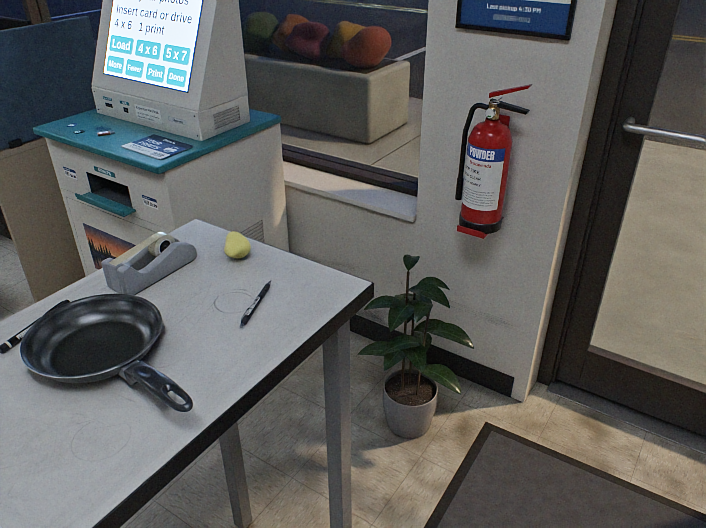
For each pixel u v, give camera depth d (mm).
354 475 1934
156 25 1946
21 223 2517
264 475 1935
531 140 1741
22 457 757
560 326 2129
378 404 2201
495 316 2101
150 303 973
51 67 2428
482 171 1705
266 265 1144
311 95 4525
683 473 1936
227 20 1869
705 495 1865
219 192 2009
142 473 736
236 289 1076
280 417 2148
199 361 911
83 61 2535
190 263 1151
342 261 2409
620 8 1582
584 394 2235
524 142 1755
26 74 2353
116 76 2058
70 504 699
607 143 1777
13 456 759
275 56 4704
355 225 2281
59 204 2638
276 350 932
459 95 1803
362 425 2115
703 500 1850
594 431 2087
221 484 1906
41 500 704
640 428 2098
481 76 1738
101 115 2154
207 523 1789
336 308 1025
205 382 872
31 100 2400
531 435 2073
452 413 2162
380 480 1917
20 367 901
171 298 1053
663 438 2059
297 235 2490
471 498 1850
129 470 740
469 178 1745
